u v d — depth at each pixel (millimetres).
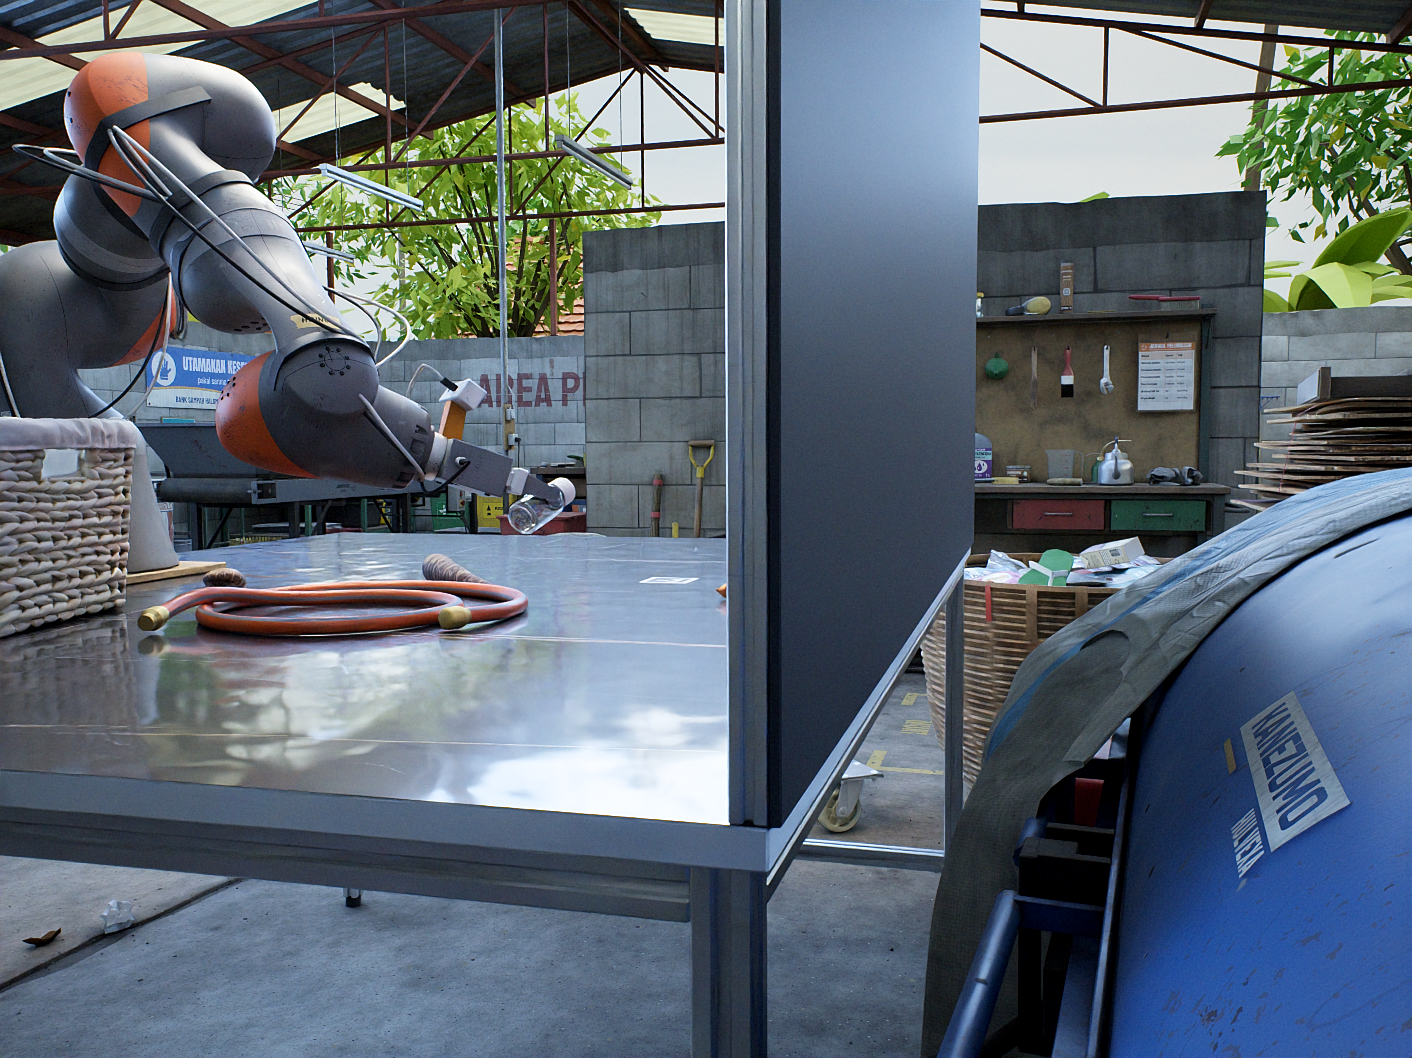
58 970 2285
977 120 2104
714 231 5738
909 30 1036
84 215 1431
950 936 879
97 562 1285
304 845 637
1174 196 5174
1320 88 7657
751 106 544
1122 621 959
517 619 1240
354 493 7491
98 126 1255
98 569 1290
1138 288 5236
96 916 2519
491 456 1301
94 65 1284
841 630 721
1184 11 7838
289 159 12249
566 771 657
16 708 831
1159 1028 376
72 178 1440
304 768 668
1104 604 1170
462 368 11797
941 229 1396
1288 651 630
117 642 1110
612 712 802
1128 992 461
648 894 589
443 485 1261
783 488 552
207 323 1287
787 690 566
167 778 650
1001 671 2405
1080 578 2617
